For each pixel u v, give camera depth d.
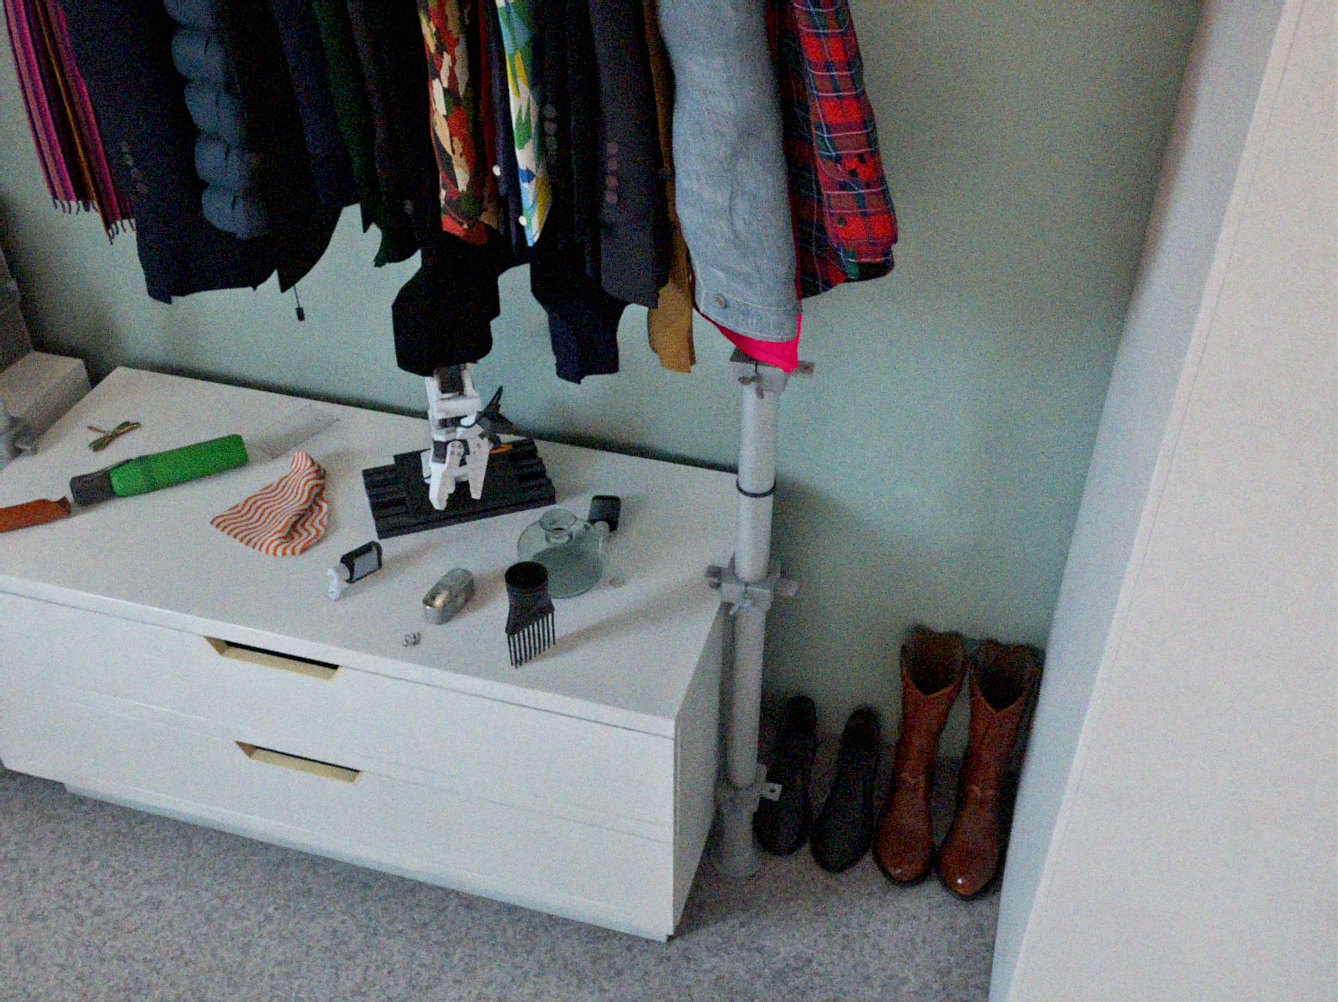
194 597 1.824
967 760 2.187
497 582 1.852
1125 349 1.687
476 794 1.861
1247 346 1.007
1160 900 1.392
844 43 1.173
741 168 1.273
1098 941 1.457
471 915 2.104
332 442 2.100
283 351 2.214
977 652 2.126
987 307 1.822
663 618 1.798
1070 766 1.325
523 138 1.277
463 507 1.920
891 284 1.840
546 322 2.035
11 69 2.026
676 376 2.029
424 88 1.327
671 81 1.367
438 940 2.069
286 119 1.405
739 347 1.518
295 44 1.305
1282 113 0.902
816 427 2.015
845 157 1.241
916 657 2.190
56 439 2.102
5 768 2.319
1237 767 1.256
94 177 1.654
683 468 2.054
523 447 2.042
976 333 1.849
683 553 1.901
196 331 2.240
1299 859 1.304
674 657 1.742
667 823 1.784
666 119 1.290
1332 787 1.239
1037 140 1.668
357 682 1.785
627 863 1.861
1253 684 1.193
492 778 1.830
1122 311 1.772
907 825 2.176
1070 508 1.978
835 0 1.147
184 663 1.865
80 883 2.145
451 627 1.783
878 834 2.199
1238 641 1.170
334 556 1.892
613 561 1.887
